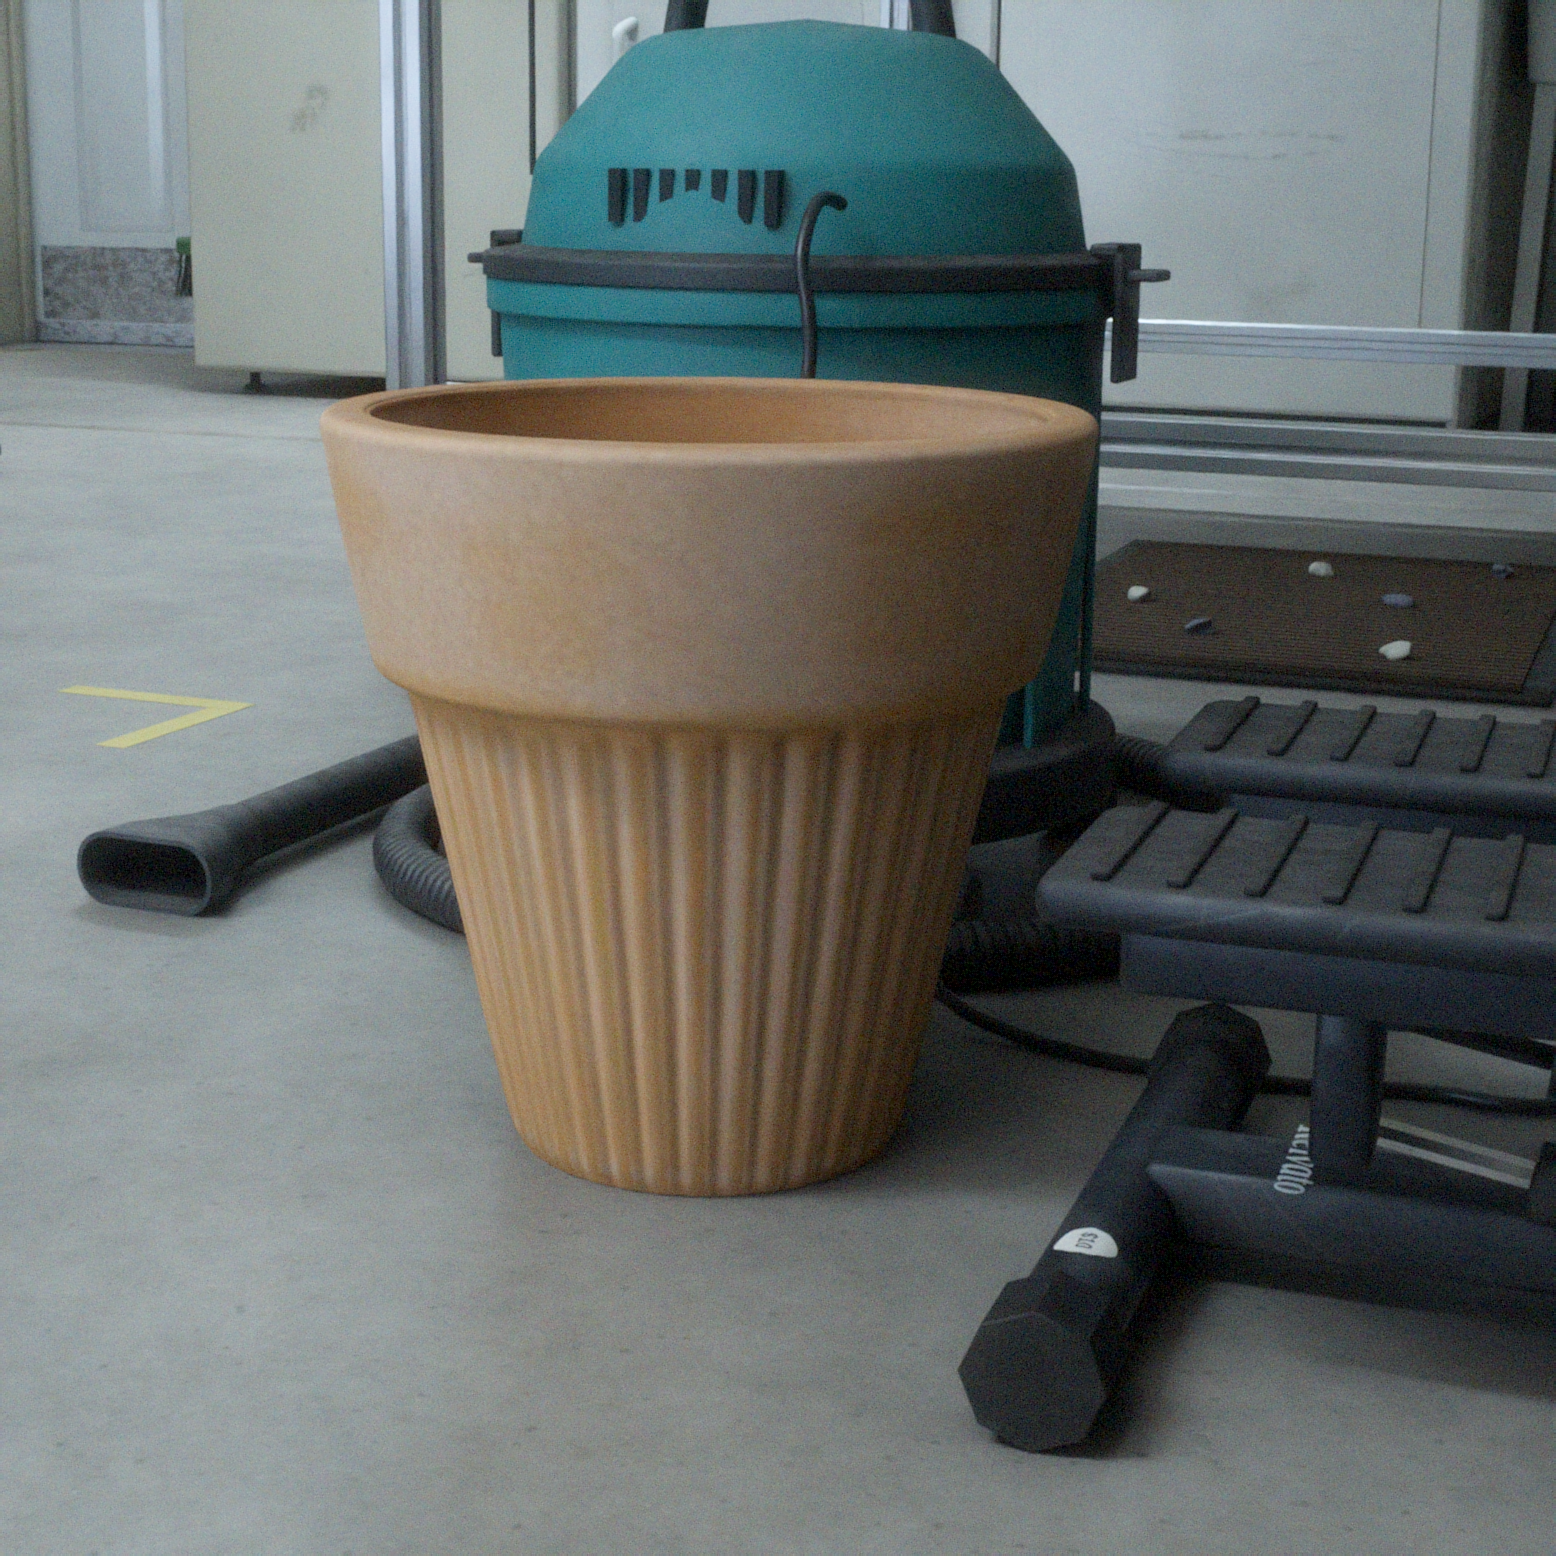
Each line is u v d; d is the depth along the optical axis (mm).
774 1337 874
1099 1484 778
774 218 1242
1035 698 1343
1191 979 800
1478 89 3479
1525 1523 756
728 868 931
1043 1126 1070
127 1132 1051
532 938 967
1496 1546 744
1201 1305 902
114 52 5303
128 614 2246
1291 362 3649
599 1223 967
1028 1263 936
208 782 1643
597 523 866
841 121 1257
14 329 5470
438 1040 1166
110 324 5443
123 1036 1166
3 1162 1017
